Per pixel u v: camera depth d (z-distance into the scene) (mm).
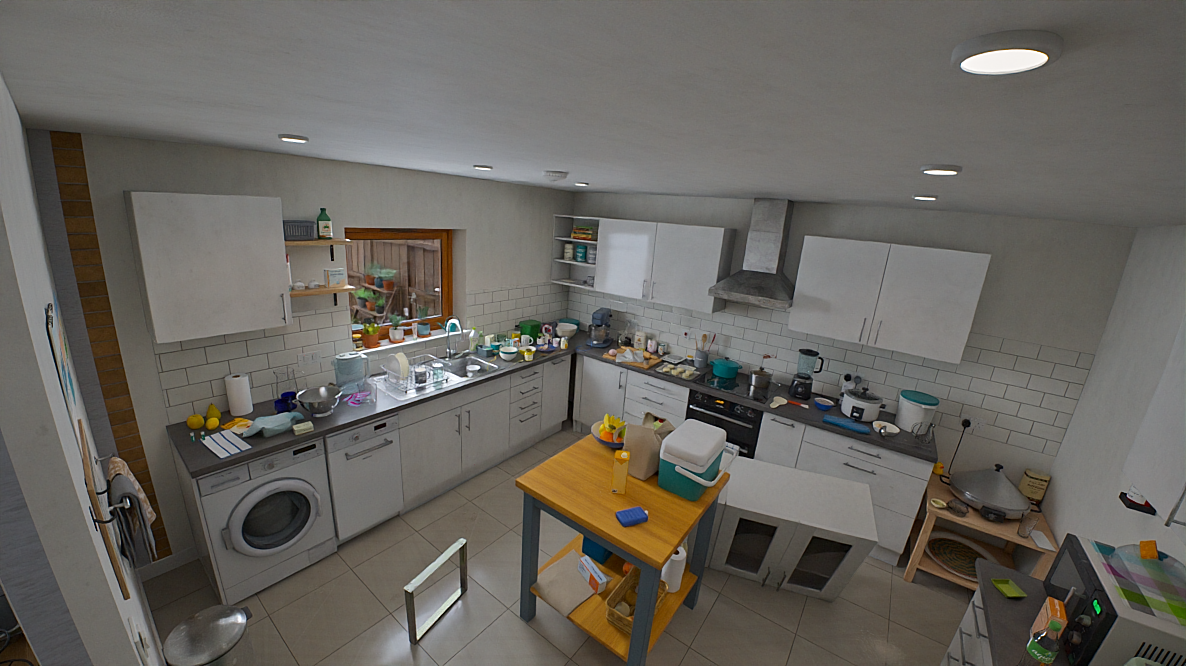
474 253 3653
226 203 1987
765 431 3139
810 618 2369
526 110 1030
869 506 2192
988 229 2594
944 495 2649
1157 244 1935
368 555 2602
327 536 2517
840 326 2941
